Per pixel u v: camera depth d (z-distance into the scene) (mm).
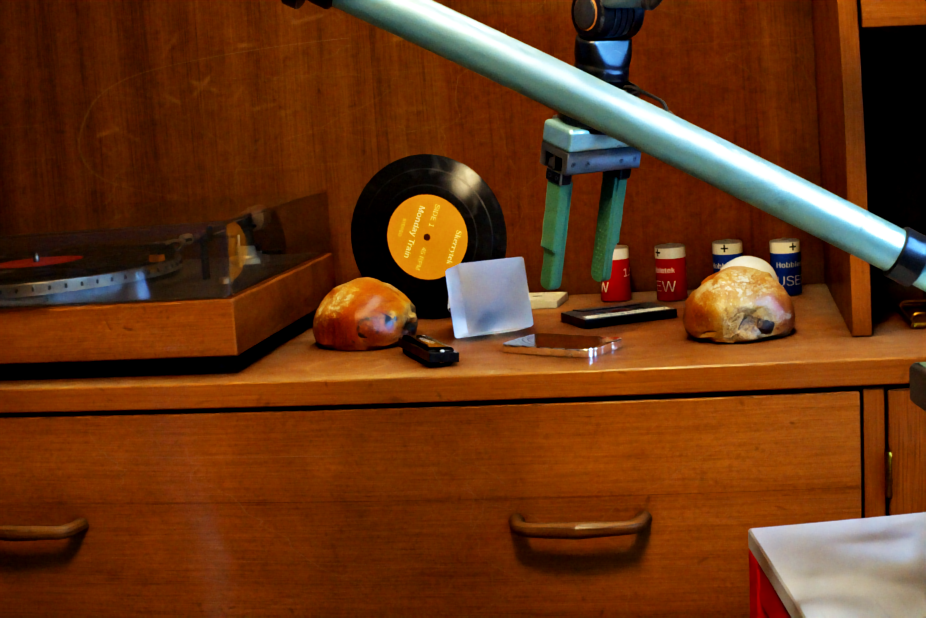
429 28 795
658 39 1624
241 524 1305
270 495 1296
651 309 1470
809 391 1213
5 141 1770
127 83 1733
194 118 1725
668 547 1244
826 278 1606
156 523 1319
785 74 1607
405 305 1416
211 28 1706
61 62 1743
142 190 1749
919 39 1576
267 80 1704
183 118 1727
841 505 1214
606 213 1296
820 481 1214
